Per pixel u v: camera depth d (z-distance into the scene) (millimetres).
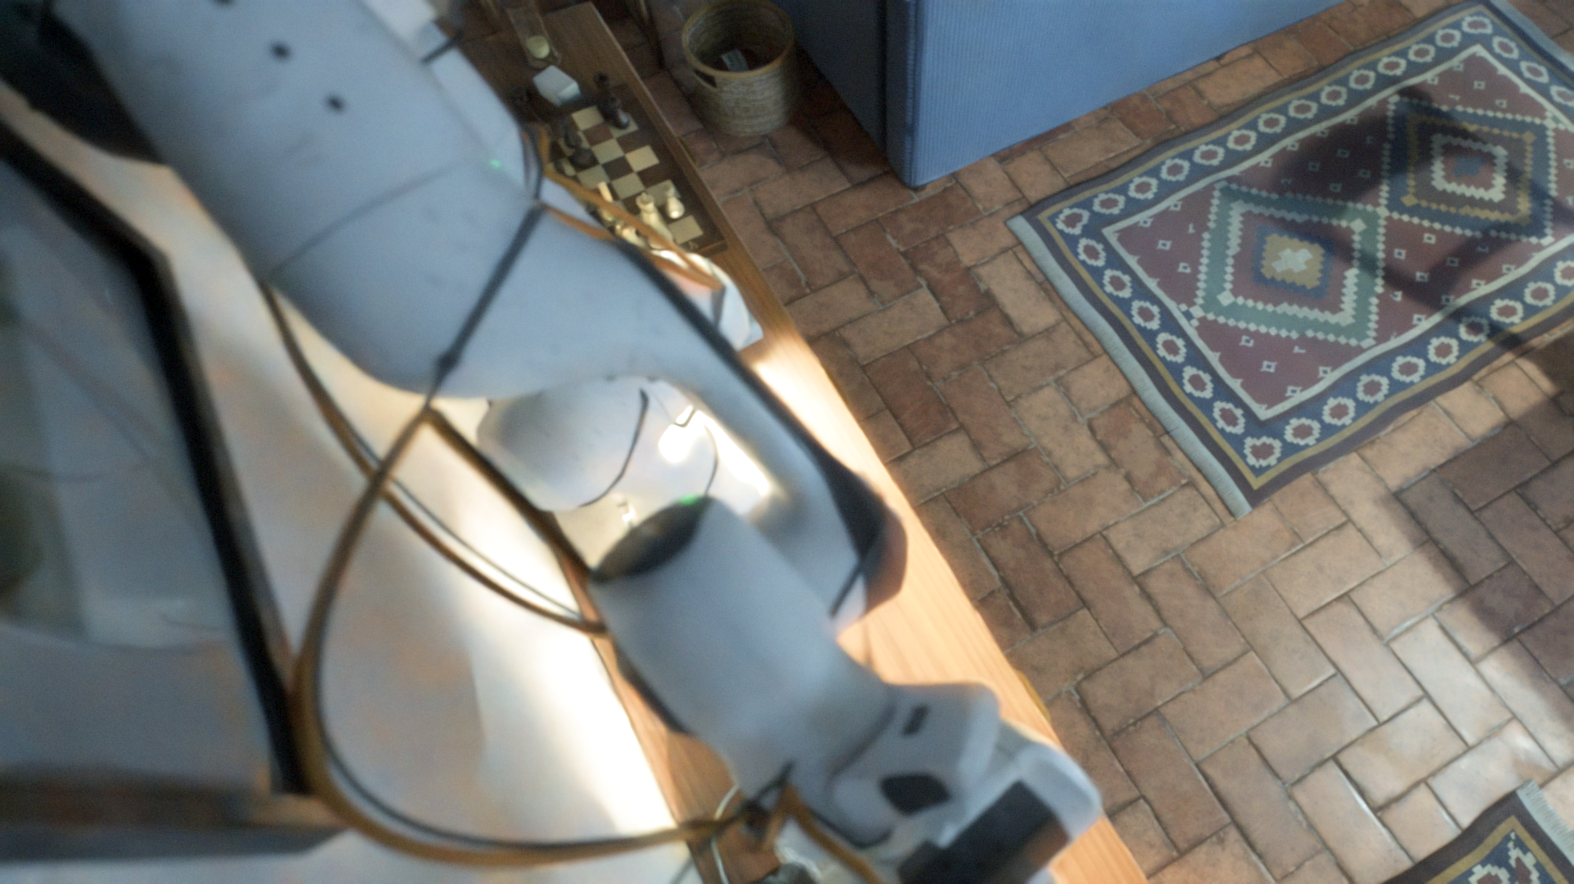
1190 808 1631
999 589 1794
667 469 697
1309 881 1584
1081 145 2270
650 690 396
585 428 589
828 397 1047
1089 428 1945
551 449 582
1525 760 1673
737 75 2082
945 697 377
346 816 276
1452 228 2169
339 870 312
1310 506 1876
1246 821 1624
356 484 517
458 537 424
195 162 286
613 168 1153
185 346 364
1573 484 1903
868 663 416
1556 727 1698
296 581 389
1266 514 1867
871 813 355
